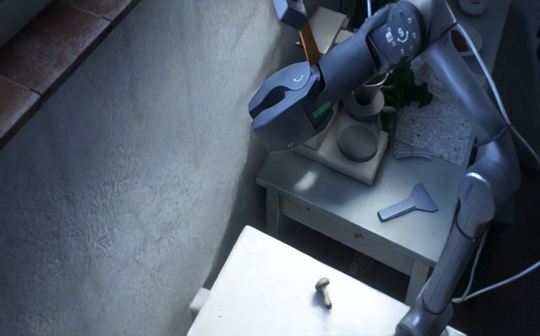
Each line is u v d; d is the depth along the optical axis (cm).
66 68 75.5
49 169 80.7
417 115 177.4
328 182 161.4
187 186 124.5
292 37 164.0
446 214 155.0
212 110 126.3
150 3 93.3
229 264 130.9
